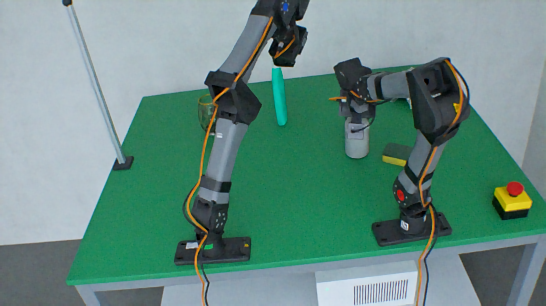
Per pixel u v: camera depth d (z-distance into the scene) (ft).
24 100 6.620
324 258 3.541
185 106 5.886
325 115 5.290
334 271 5.279
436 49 6.324
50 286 7.394
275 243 3.719
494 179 4.028
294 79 6.161
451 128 2.744
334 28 6.132
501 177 4.037
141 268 3.652
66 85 6.506
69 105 6.695
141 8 5.904
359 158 4.533
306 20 6.061
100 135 7.012
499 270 6.609
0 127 6.874
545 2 5.922
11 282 7.548
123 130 6.972
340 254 3.539
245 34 3.366
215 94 3.386
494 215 3.662
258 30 3.338
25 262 7.926
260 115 5.464
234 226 3.940
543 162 6.808
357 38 6.219
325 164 4.518
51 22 5.958
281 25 3.619
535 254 3.684
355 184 4.212
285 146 4.860
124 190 4.549
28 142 7.048
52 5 5.826
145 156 5.021
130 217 4.194
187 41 6.189
